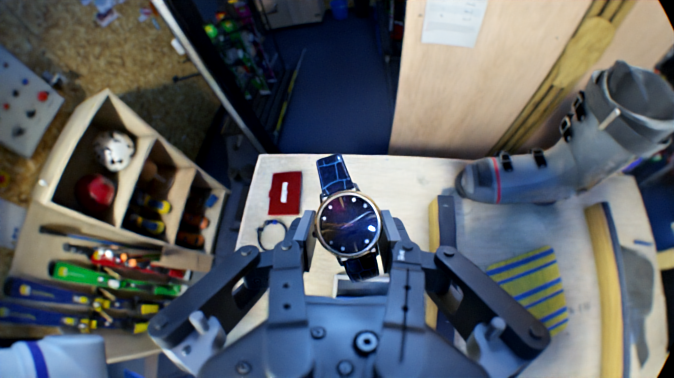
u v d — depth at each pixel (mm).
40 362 124
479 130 947
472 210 414
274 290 65
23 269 402
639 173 944
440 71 700
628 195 301
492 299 56
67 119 653
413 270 70
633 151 115
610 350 165
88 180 648
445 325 281
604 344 187
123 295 976
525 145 951
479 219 402
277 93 1745
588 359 195
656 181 745
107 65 821
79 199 618
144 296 1144
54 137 595
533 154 309
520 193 328
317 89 1996
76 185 618
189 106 1617
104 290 777
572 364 207
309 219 122
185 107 1572
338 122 1770
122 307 846
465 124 933
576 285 280
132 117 769
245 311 84
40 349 142
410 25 561
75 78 646
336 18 2634
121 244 984
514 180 330
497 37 501
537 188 306
